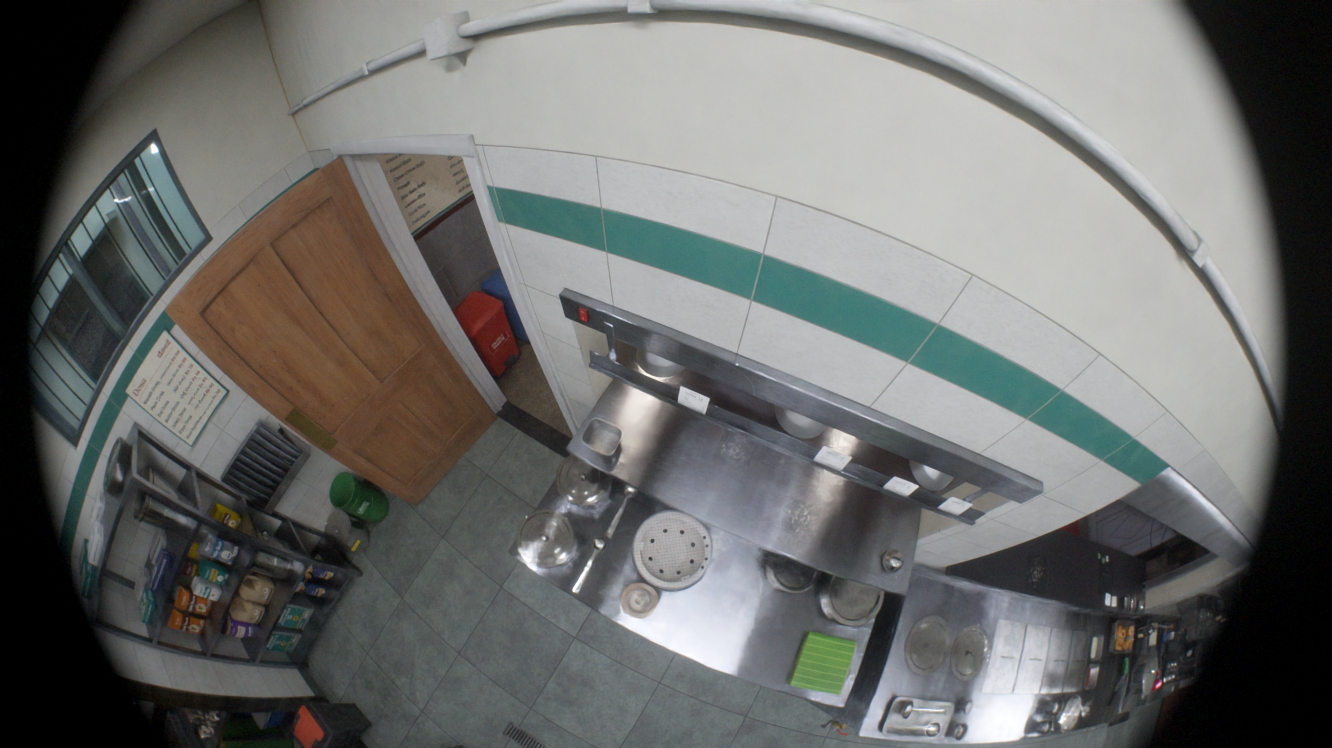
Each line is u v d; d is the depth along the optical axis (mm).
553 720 1287
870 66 267
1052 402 375
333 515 1704
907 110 279
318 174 855
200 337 600
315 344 1125
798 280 521
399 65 519
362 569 1701
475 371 2179
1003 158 245
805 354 624
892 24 208
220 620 556
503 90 495
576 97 460
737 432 792
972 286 366
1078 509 445
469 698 1302
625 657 1566
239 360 787
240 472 999
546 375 1299
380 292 1349
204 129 488
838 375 618
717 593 1143
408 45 443
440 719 1166
